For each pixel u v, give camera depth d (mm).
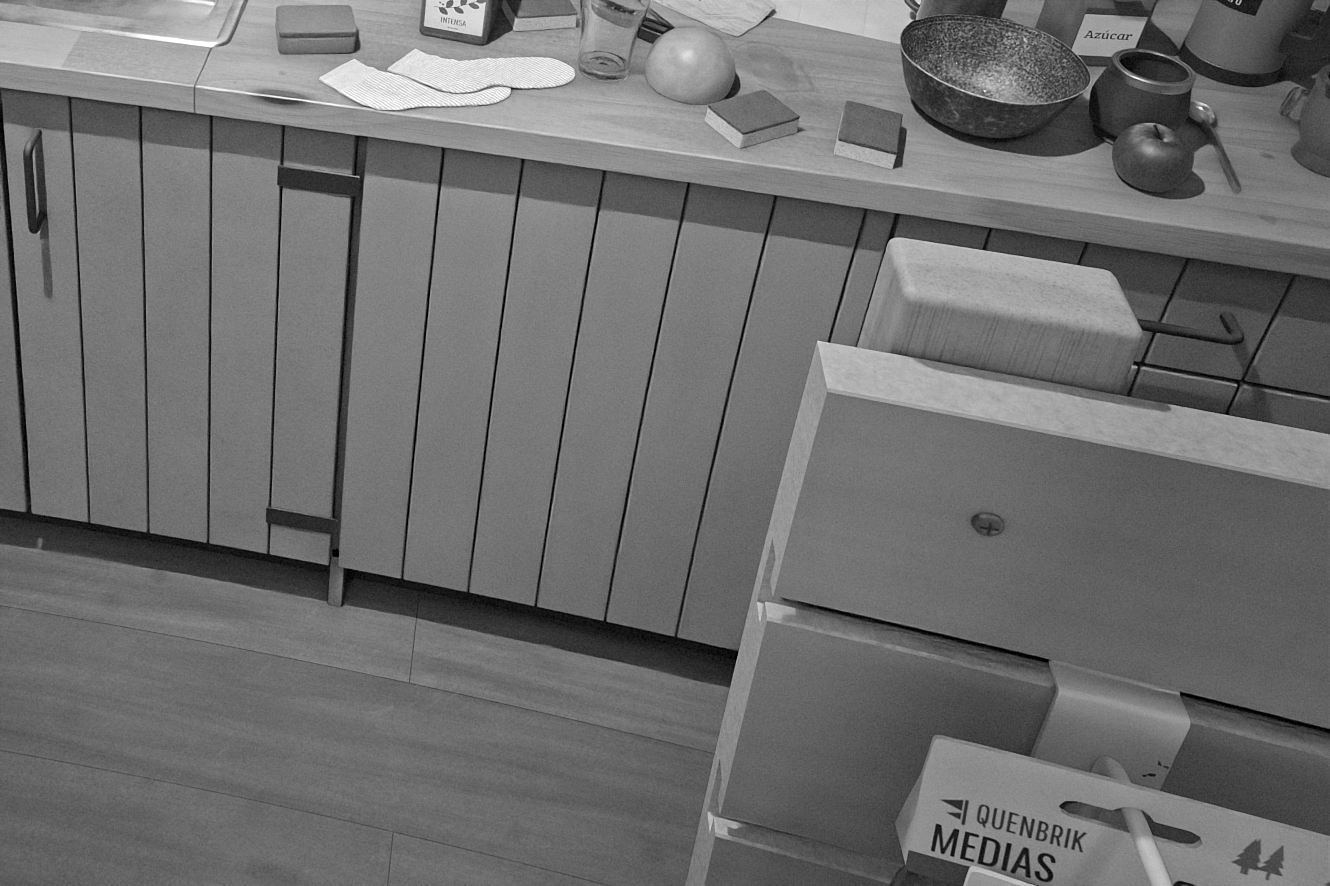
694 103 1653
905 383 390
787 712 449
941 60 1702
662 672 2060
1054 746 430
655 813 1902
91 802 1882
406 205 1709
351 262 1792
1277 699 408
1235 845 408
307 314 1824
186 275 1828
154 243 1811
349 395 1884
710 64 1636
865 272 1635
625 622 1991
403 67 1688
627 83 1687
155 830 1856
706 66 1635
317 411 1905
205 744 1945
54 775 1909
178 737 1952
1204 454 377
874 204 1563
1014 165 1582
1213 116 1664
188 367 1909
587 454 1854
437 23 1745
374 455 1927
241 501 2018
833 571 418
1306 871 408
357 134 1642
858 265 1632
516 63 1708
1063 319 386
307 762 1930
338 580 2089
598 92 1668
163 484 2030
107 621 2088
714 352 1733
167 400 1946
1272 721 429
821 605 425
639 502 1877
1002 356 394
